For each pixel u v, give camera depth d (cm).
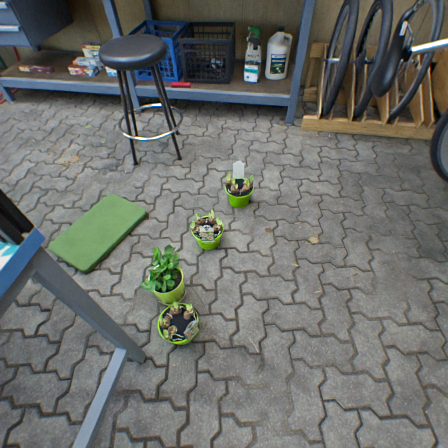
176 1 205.9
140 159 181.6
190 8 207.5
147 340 110.4
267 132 194.7
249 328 111.5
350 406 94.3
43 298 122.9
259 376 100.9
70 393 99.7
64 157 185.2
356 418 92.2
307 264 128.5
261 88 192.3
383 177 162.2
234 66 213.2
